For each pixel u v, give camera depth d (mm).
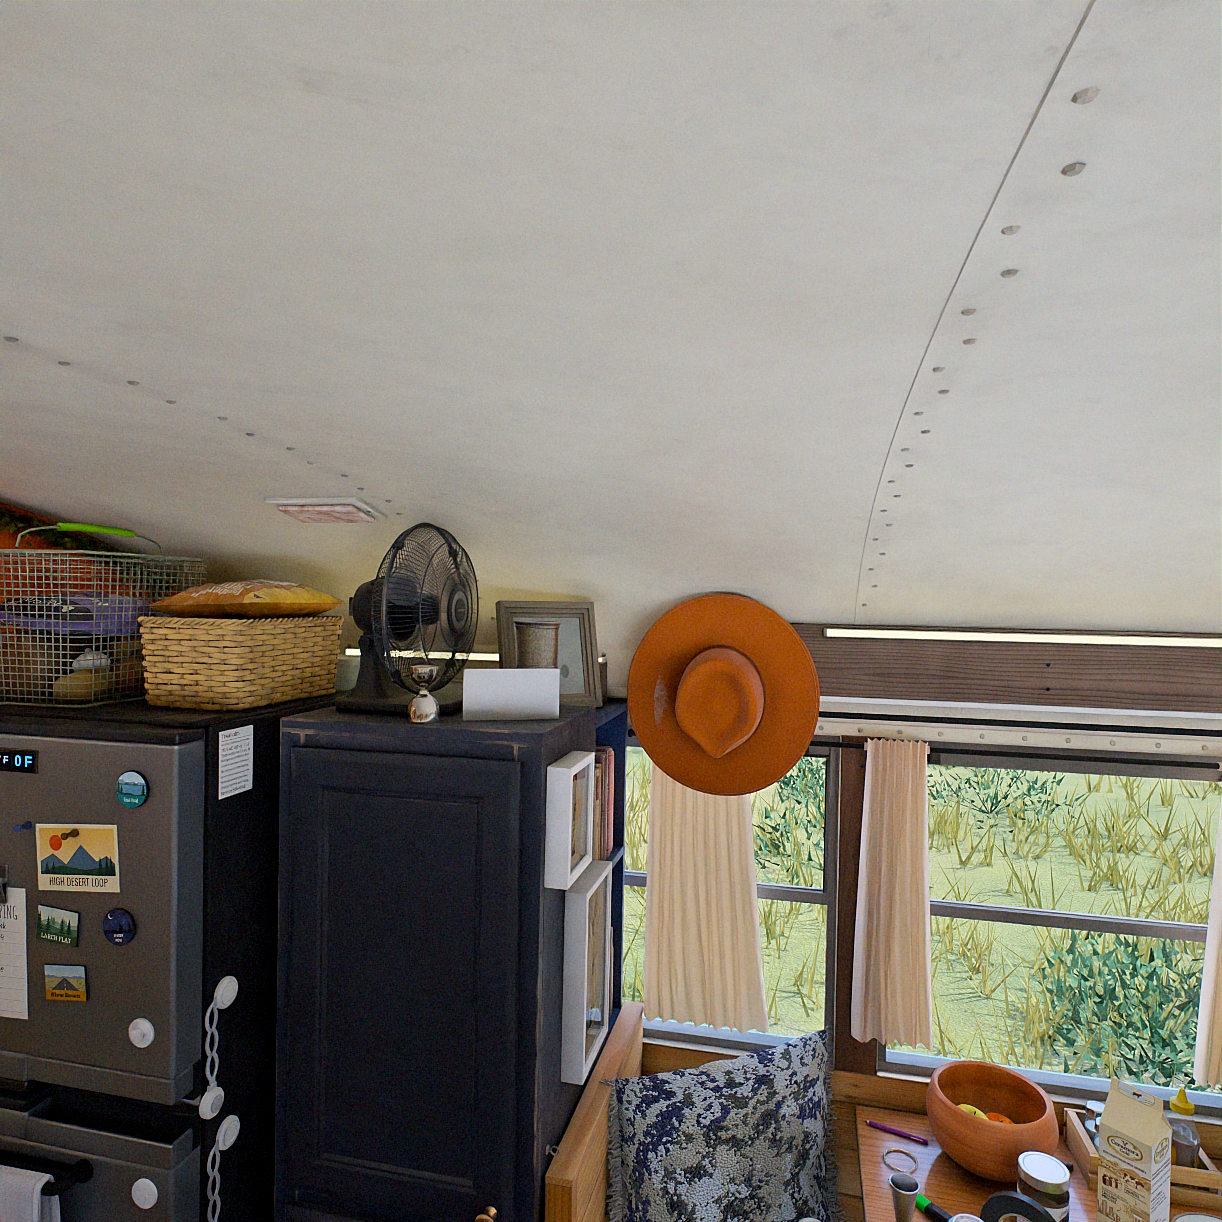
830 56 308
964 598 1486
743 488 1145
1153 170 391
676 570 1527
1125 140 366
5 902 1186
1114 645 1477
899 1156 1464
